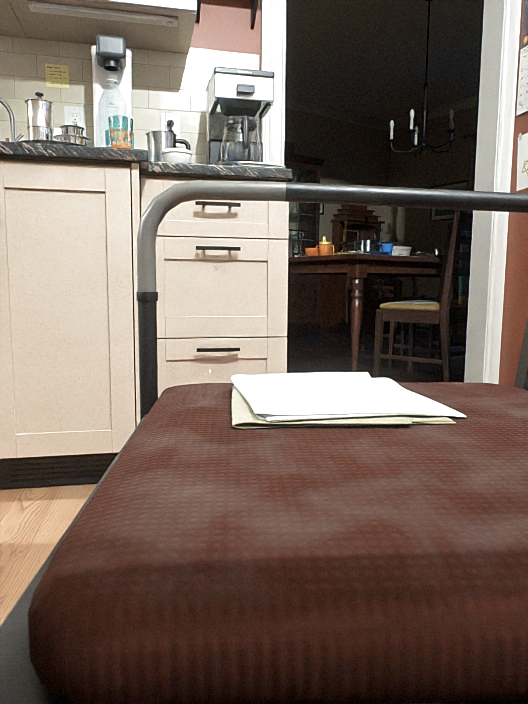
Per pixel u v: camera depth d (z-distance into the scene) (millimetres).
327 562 214
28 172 1382
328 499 269
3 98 1890
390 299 4623
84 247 1438
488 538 231
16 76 1890
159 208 624
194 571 208
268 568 211
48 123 1515
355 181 7091
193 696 192
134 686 191
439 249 4001
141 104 1984
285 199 630
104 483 306
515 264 2292
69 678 192
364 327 4854
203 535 231
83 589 200
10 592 1029
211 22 2008
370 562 215
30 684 212
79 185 1411
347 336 6263
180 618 194
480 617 199
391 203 631
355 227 7104
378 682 195
